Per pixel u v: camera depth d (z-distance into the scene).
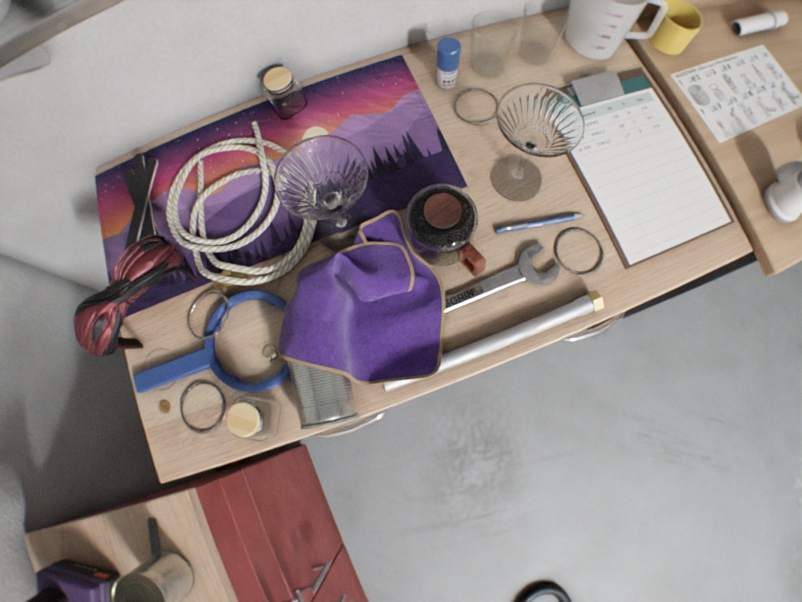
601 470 1.382
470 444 1.419
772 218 0.630
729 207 0.657
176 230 0.665
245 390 0.601
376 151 0.691
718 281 1.518
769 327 1.469
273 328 0.632
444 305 0.621
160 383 0.606
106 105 0.595
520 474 1.391
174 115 0.683
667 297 0.988
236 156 0.698
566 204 0.664
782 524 1.293
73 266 0.963
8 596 0.498
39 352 0.818
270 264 0.654
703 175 0.668
